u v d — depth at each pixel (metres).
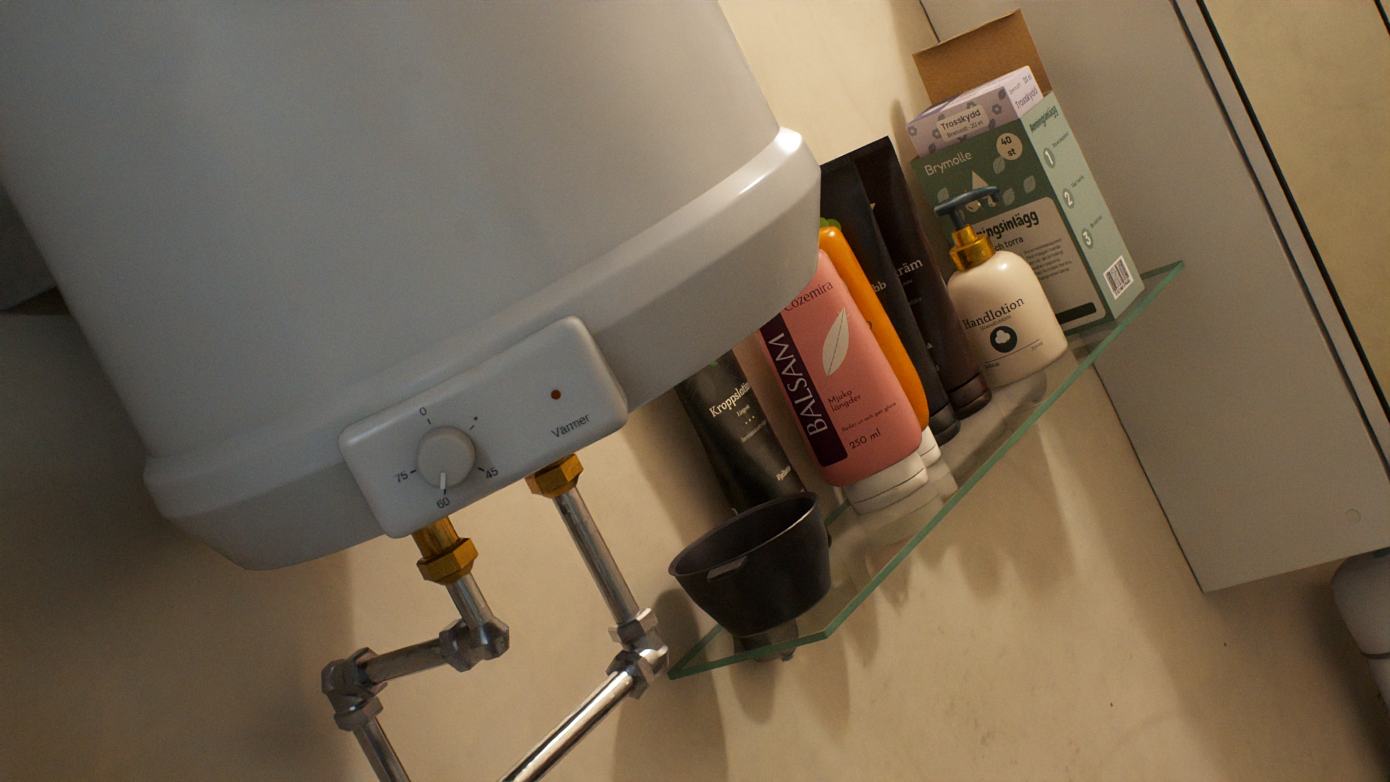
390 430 1.152
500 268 1.158
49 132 1.183
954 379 1.884
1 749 1.281
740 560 1.592
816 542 1.624
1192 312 2.091
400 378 1.157
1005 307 1.906
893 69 2.047
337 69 1.138
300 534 1.212
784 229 1.238
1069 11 2.040
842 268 1.784
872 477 1.763
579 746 1.585
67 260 1.226
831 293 1.743
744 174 1.229
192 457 1.224
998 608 1.960
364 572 1.491
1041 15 2.054
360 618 1.479
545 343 1.147
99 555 1.355
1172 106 2.029
